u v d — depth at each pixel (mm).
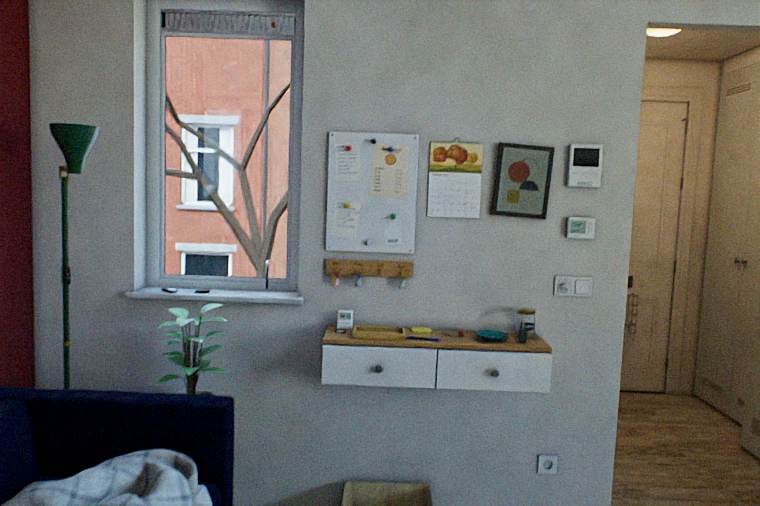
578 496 2637
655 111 4419
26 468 2009
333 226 2528
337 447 2630
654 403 4381
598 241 2532
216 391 2614
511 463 2627
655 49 4127
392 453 2630
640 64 2462
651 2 2439
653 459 3432
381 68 2477
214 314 2582
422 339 2374
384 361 2316
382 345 2331
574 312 2561
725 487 3125
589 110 2482
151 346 2599
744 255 4020
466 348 2327
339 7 2457
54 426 2097
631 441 3677
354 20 2461
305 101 2494
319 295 2569
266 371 2603
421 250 2545
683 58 4357
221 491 2116
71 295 2583
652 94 4392
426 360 2313
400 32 2463
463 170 2506
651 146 4443
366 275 2546
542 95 2479
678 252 4497
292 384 2607
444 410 2609
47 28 2480
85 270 2572
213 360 2601
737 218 4115
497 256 2543
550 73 2470
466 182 2510
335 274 2530
